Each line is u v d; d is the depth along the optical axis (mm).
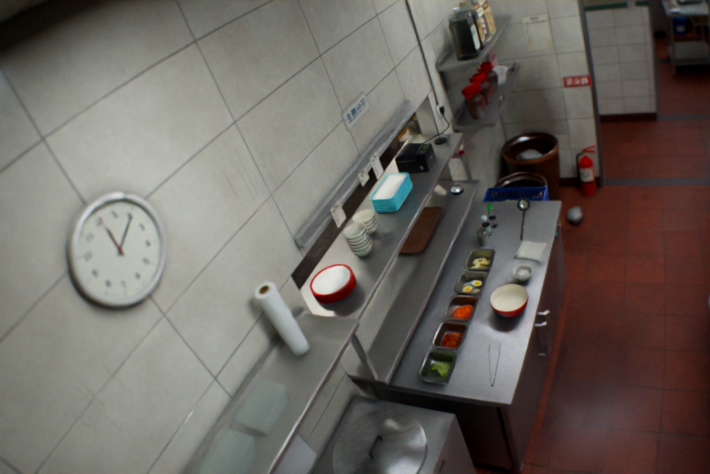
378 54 2351
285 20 1751
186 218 1408
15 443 938
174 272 1373
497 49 3788
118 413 1197
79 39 1068
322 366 1607
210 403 1487
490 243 2832
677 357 2581
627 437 2342
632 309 3001
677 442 2187
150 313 1301
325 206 1955
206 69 1444
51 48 1005
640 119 4778
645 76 4451
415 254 2701
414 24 2674
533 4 3400
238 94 1569
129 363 1236
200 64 1422
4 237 940
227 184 1546
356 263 2224
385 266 2132
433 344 2289
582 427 2506
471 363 2198
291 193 1821
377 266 2152
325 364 1609
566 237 3803
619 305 3072
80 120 1096
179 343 1387
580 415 2570
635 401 2488
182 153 1386
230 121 1545
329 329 1742
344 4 2085
